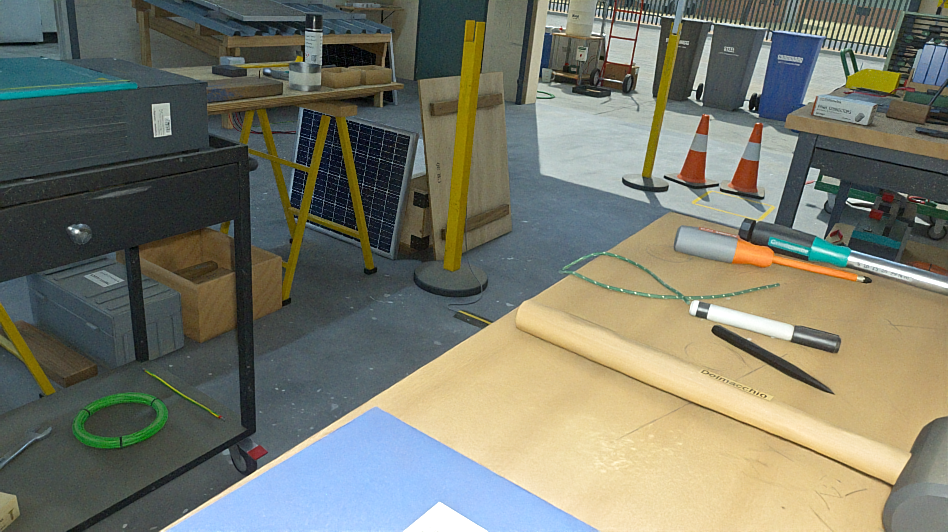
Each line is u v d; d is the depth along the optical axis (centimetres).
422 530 34.8
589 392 48.7
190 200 130.4
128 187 119.2
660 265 72.6
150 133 127.0
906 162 172.8
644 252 75.6
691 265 73.5
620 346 49.8
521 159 478.2
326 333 232.5
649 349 49.1
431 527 35.0
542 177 440.8
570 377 50.3
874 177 201.3
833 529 38.3
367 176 297.2
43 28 729.1
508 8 666.1
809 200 456.2
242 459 163.1
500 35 678.8
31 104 108.6
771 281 71.6
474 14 688.5
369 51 580.3
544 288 284.0
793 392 51.5
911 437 47.5
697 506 38.9
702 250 74.8
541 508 37.1
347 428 41.8
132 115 123.1
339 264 285.4
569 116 647.7
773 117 757.5
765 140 638.3
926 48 243.7
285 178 385.0
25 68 124.1
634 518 37.6
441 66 727.2
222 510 34.7
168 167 124.5
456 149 259.1
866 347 59.6
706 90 788.3
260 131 477.3
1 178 108.2
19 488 137.6
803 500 40.3
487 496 37.6
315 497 36.2
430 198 286.7
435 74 734.1
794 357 56.6
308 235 311.1
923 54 244.6
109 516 150.0
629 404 47.8
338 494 36.6
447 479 38.5
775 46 732.4
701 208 413.2
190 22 552.7
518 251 319.0
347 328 237.1
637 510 38.2
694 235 75.0
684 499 39.4
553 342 53.4
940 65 242.7
